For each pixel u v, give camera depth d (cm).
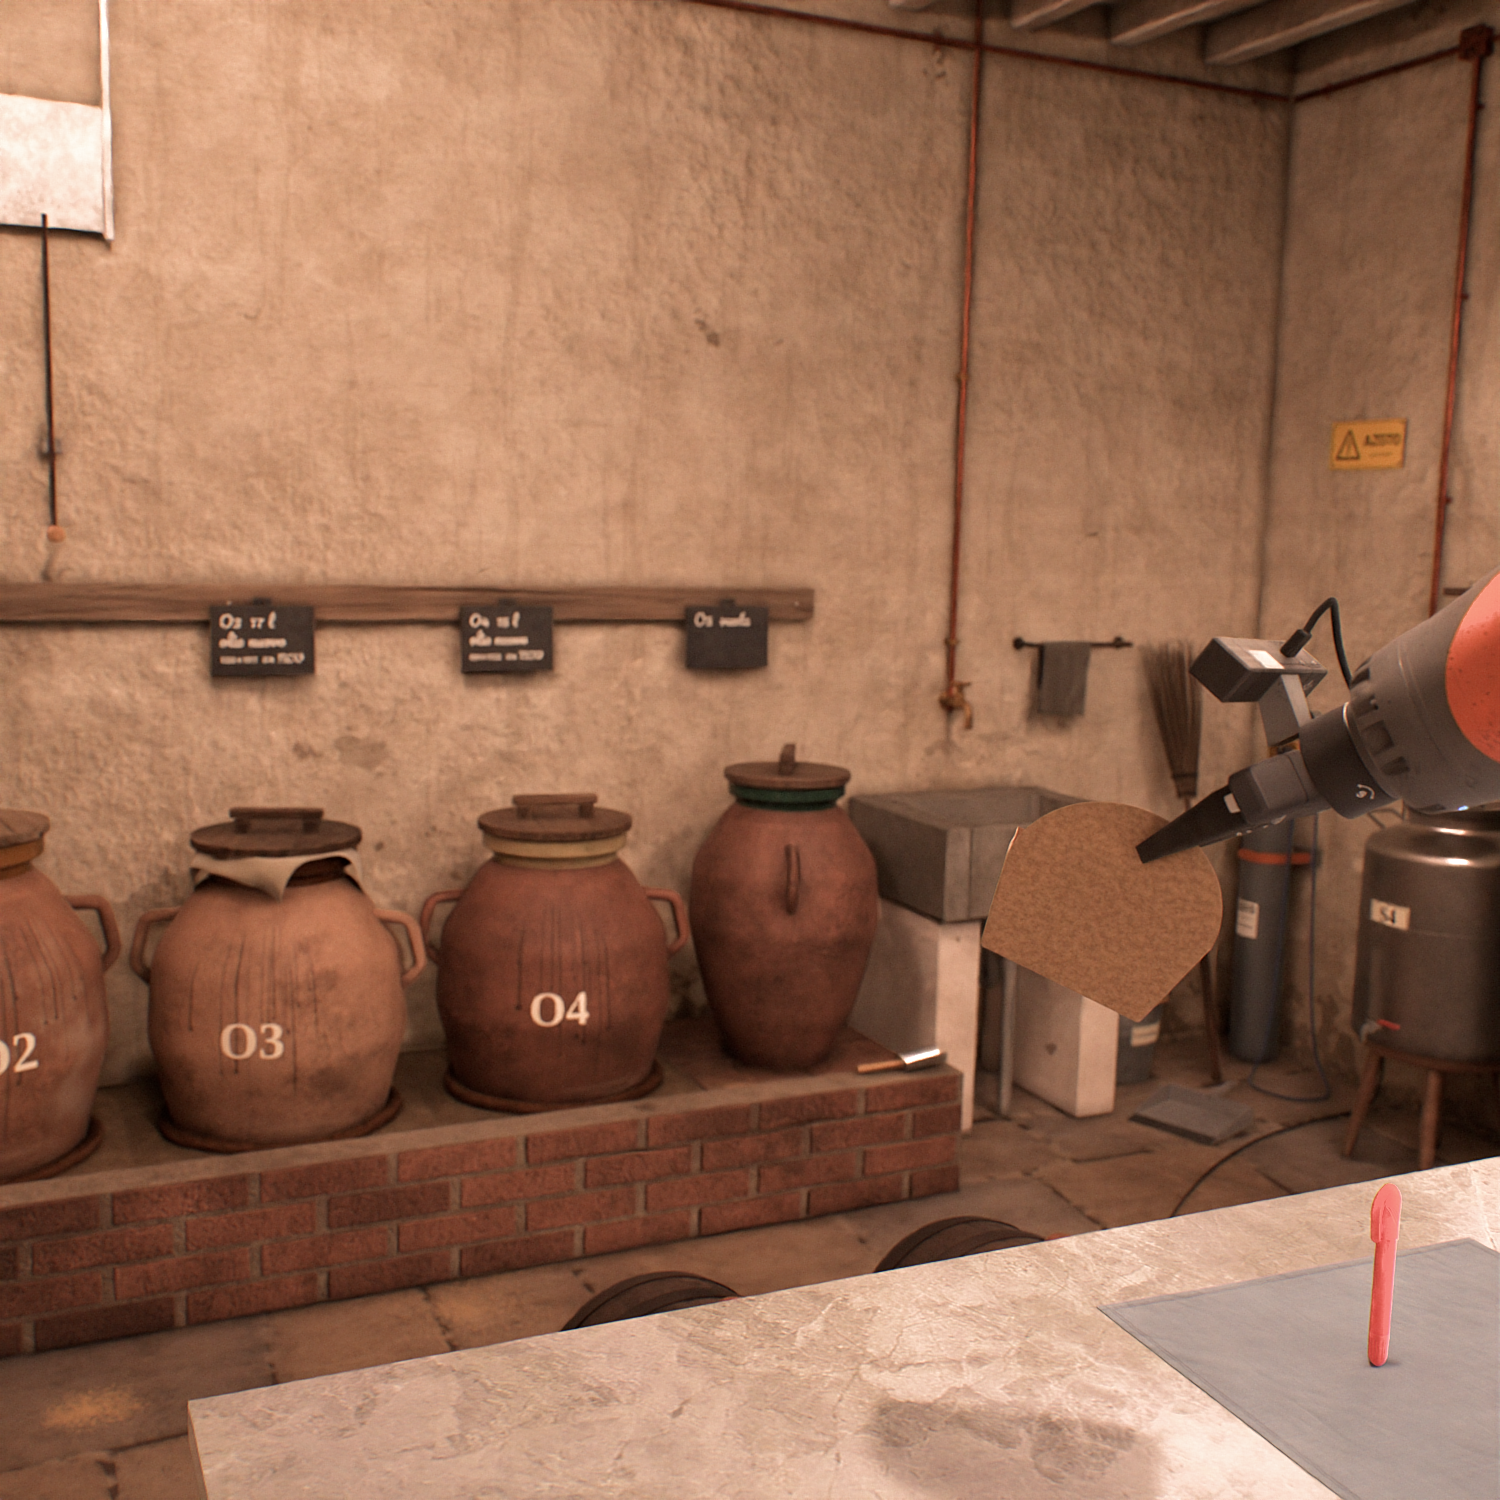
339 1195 316.1
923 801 433.9
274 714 372.1
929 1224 217.0
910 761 445.2
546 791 402.2
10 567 345.2
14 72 333.4
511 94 376.3
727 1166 351.1
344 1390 115.0
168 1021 326.2
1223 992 503.8
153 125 345.5
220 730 367.6
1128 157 449.1
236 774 370.3
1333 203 457.4
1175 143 455.1
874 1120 365.7
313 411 367.0
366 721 381.2
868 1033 436.3
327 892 334.1
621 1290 194.5
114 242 345.4
